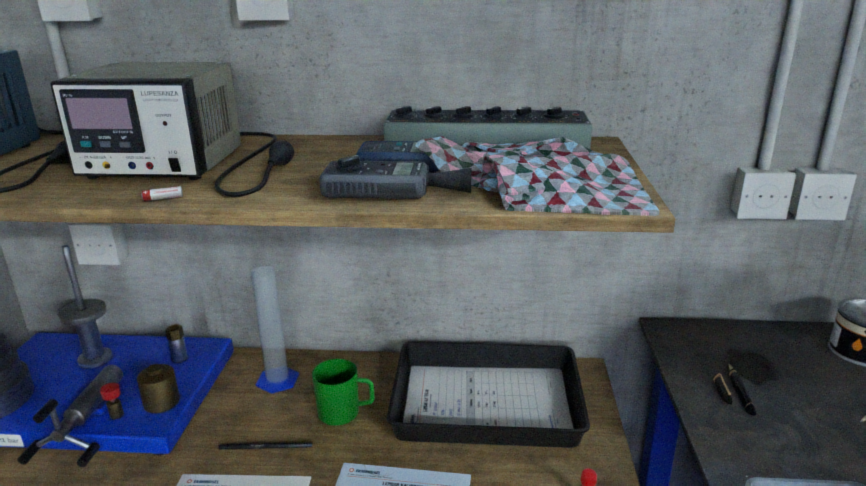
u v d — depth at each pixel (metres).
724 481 0.884
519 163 0.848
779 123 1.119
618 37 1.080
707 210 1.193
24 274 1.354
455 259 1.270
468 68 1.118
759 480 0.839
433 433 1.086
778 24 1.055
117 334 1.400
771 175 1.112
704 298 1.266
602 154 0.943
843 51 1.065
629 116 1.133
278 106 1.169
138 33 1.133
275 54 1.132
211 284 1.332
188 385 1.176
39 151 1.078
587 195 0.817
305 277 1.310
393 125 1.028
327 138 1.133
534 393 1.214
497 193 0.868
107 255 1.269
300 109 1.169
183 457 1.078
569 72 1.109
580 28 1.079
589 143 1.018
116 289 1.353
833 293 1.243
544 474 1.034
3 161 1.028
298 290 1.323
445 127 1.023
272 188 0.896
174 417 1.095
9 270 1.352
